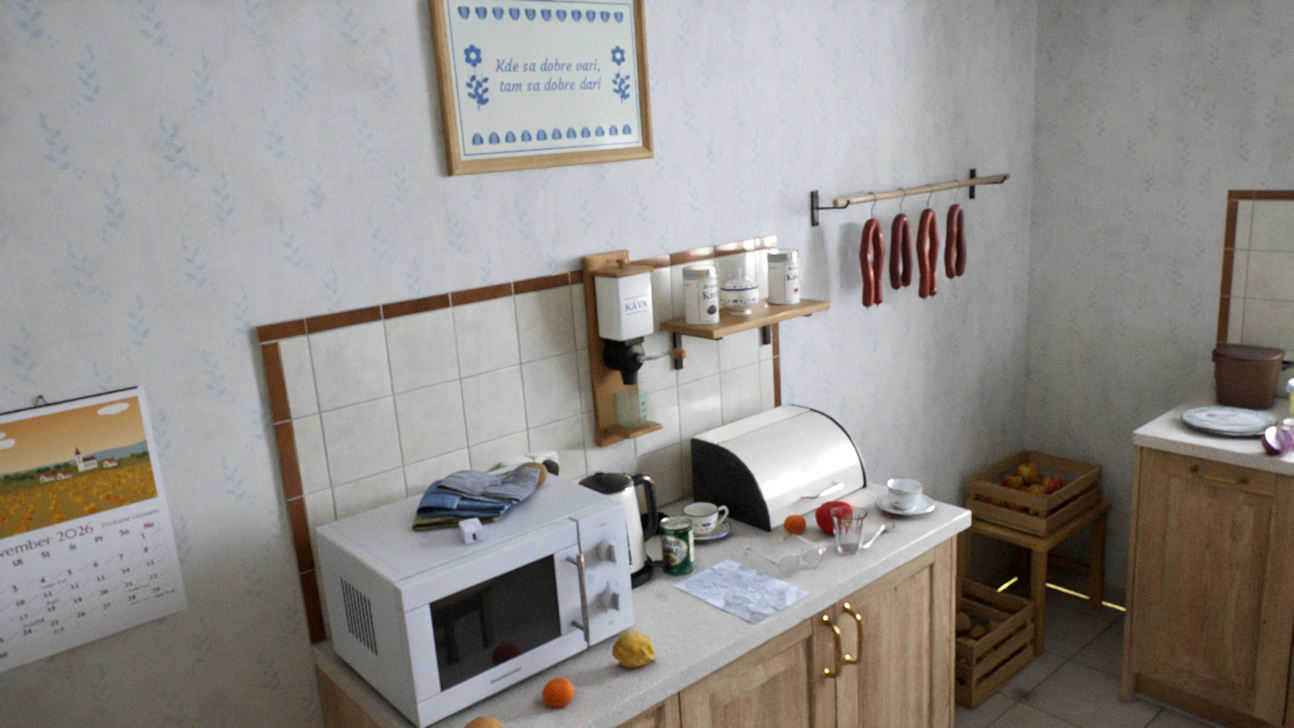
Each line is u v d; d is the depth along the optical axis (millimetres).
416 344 1927
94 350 1559
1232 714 2787
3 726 1549
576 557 1666
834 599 1972
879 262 2717
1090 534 3562
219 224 1658
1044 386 3581
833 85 2666
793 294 2466
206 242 1648
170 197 1601
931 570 2294
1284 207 2868
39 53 1454
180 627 1710
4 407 1488
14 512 1513
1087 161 3288
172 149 1593
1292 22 2760
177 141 1596
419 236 1908
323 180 1766
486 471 2080
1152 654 2868
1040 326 3544
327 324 1800
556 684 1613
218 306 1676
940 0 2938
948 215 2941
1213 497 2643
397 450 1932
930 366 3187
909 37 2862
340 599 1720
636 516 2024
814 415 2523
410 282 1909
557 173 2103
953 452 3360
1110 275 3308
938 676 2377
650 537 2126
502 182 2015
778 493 2271
